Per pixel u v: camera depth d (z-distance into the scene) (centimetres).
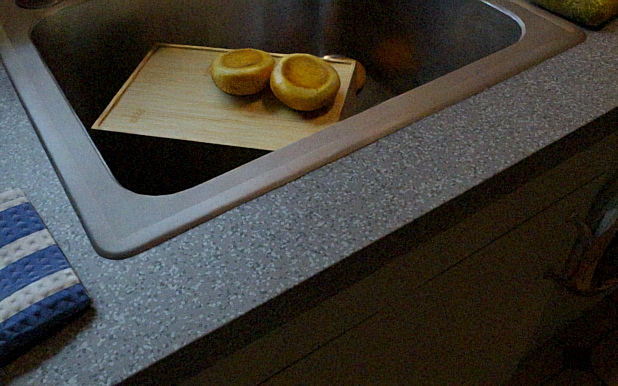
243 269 41.1
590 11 60.9
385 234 43.1
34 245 42.0
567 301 121.7
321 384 63.0
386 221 43.9
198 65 68.9
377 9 84.8
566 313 128.6
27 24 66.1
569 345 135.0
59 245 43.1
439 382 87.8
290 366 56.2
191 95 64.8
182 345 37.0
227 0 80.5
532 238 72.9
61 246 43.0
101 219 44.4
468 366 91.5
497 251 68.7
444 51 76.2
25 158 50.1
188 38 80.4
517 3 66.2
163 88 65.9
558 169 64.3
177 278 40.7
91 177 47.8
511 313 87.4
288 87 59.7
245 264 41.4
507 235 67.5
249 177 47.3
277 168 47.9
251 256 41.9
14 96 56.6
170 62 69.6
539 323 119.4
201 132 60.2
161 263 41.7
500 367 103.8
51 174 48.6
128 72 78.2
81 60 73.6
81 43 72.4
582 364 131.6
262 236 43.2
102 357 36.5
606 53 59.1
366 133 50.5
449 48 75.2
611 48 59.7
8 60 60.5
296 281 40.3
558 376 129.7
